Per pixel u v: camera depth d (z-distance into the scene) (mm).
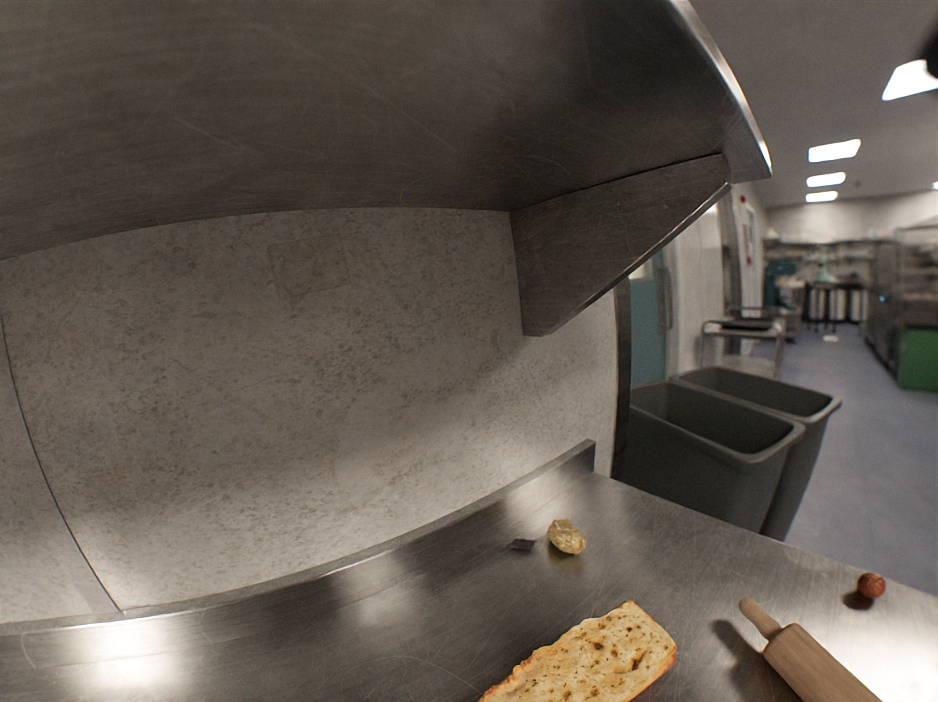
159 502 231
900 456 702
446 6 69
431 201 304
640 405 887
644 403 888
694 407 760
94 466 203
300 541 295
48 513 176
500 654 219
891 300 1394
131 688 154
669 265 1457
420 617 278
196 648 222
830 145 1569
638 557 289
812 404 519
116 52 54
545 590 285
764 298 3647
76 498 193
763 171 178
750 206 3055
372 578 313
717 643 150
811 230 3805
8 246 136
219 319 251
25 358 171
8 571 146
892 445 796
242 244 254
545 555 337
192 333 242
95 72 56
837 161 1811
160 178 144
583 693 143
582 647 183
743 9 673
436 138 167
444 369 355
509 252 386
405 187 252
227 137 126
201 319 244
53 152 81
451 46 89
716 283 1883
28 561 160
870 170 1709
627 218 249
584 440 493
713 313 1857
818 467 1021
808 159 2008
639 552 296
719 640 151
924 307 1090
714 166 168
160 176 142
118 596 205
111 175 120
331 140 153
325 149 163
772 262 3270
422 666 218
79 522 193
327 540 308
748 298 2765
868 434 987
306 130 138
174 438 238
